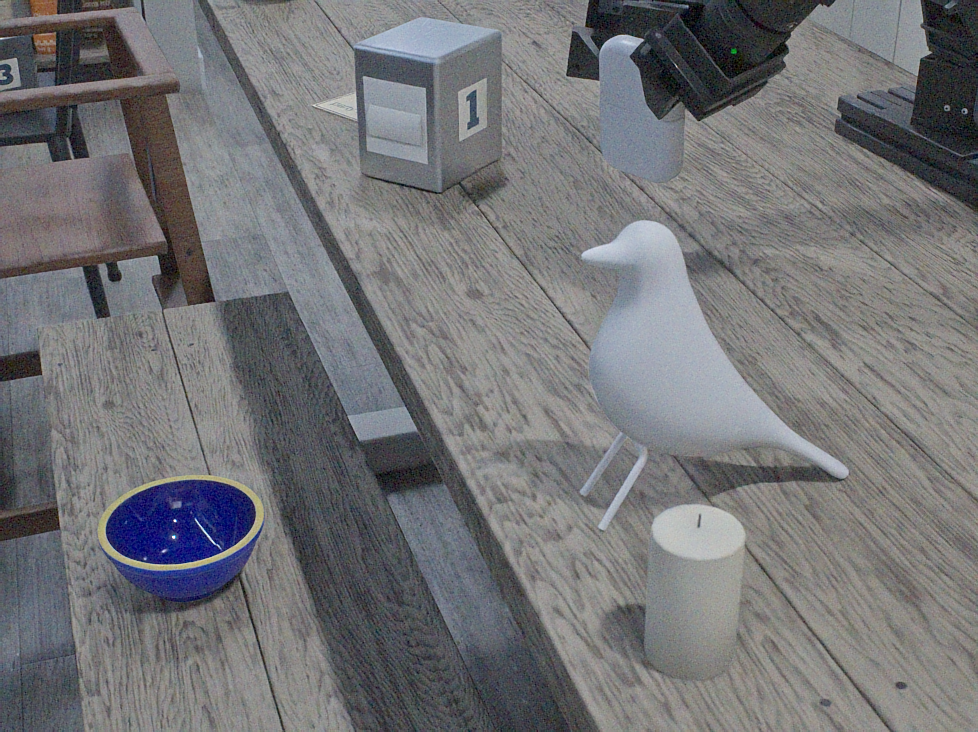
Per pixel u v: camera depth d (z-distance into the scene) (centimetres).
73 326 179.1
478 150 142.2
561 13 195.7
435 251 127.2
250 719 117.5
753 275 122.5
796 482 94.7
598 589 84.8
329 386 165.6
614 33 118.4
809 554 87.7
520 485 94.5
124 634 127.0
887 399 104.1
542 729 180.5
